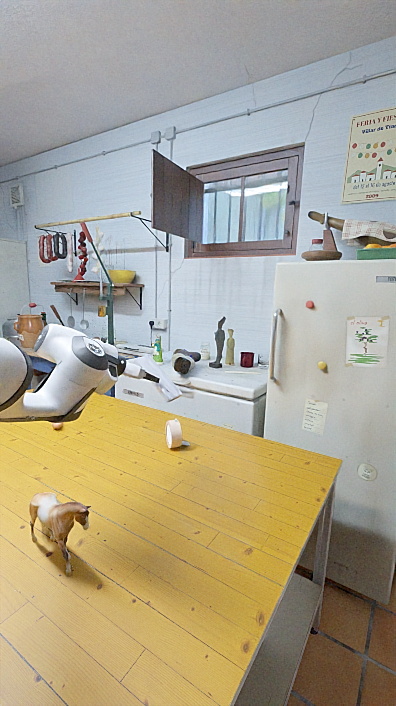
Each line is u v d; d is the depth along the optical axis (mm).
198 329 2387
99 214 2756
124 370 858
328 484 1033
